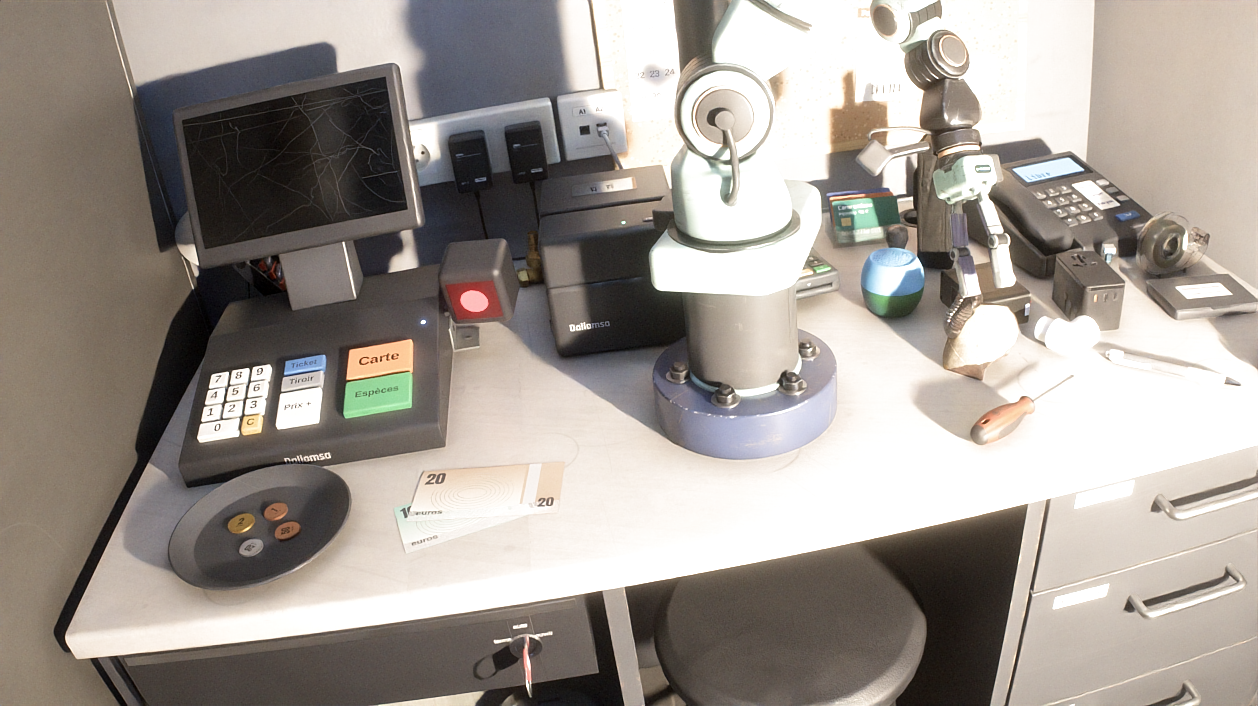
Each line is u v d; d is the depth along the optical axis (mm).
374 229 979
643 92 1166
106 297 907
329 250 992
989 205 768
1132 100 1149
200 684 732
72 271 839
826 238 1188
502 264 924
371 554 746
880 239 1167
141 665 715
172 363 1056
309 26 1081
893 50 1176
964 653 971
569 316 963
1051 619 848
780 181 743
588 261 934
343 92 946
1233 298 903
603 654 1150
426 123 1126
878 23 793
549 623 739
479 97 1156
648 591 1469
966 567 937
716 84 683
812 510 731
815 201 815
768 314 771
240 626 695
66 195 842
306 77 1111
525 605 727
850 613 1006
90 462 822
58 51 843
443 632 731
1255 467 792
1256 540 847
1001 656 870
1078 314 908
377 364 914
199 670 724
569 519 759
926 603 1083
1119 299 888
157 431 985
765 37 672
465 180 1133
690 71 704
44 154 804
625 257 934
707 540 717
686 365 842
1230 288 922
